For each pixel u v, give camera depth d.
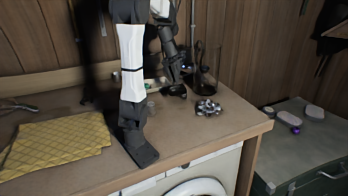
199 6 1.164
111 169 0.575
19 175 0.570
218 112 0.802
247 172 0.921
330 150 1.132
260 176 0.990
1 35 0.862
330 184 1.199
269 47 1.541
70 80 1.009
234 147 0.869
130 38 0.520
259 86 1.679
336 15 1.370
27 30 0.881
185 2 1.119
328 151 1.126
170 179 0.781
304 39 1.675
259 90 1.697
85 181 0.544
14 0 0.836
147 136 0.689
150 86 0.997
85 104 0.874
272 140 1.200
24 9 0.853
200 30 1.230
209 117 0.774
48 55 0.946
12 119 0.795
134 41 0.525
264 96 1.759
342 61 1.861
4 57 0.892
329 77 1.966
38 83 0.955
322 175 1.110
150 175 0.591
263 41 1.490
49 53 0.944
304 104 1.521
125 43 0.529
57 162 0.595
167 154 0.618
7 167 0.586
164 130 0.714
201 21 1.208
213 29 1.267
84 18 0.946
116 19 0.515
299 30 1.605
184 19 1.157
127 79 0.560
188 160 0.637
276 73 1.701
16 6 0.843
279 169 1.022
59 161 0.598
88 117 0.773
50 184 0.541
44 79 0.959
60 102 0.893
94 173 0.565
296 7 1.490
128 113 0.590
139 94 0.574
